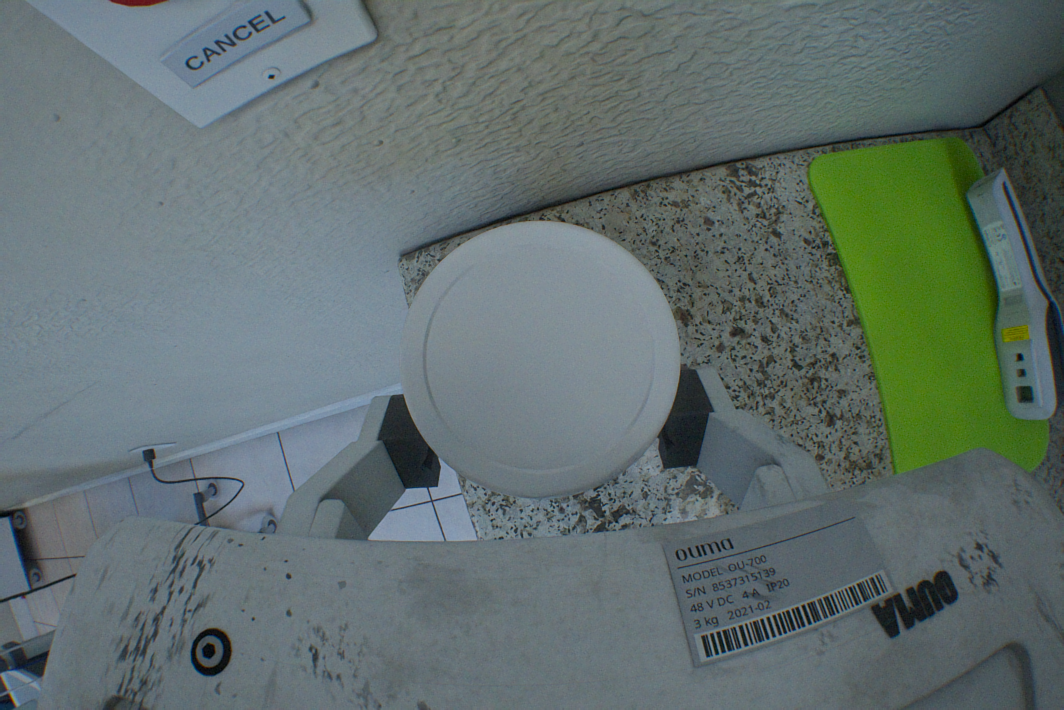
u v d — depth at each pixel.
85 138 0.095
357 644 0.050
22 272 0.130
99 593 0.052
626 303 0.086
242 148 0.147
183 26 0.077
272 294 0.305
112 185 0.124
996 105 0.226
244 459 1.264
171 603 0.053
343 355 0.590
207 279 0.240
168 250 0.189
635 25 0.144
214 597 0.055
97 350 0.256
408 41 0.127
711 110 0.223
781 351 0.279
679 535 0.060
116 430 0.545
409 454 0.098
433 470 0.103
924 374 0.261
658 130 0.237
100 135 0.098
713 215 0.290
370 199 0.228
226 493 1.262
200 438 0.974
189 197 0.159
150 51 0.078
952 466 0.056
